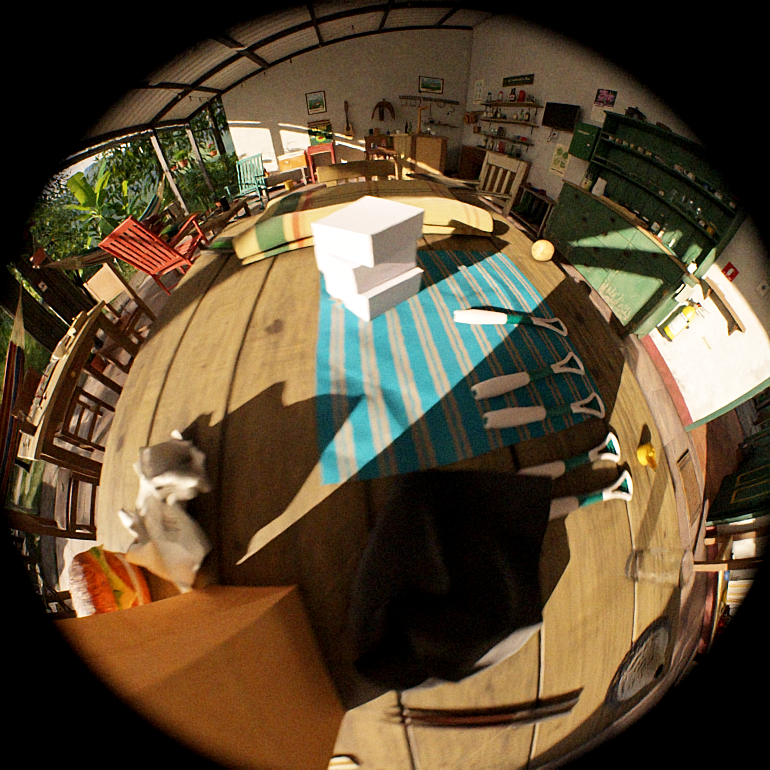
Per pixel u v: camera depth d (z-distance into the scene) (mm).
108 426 972
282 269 330
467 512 167
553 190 1726
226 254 393
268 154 2745
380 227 175
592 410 198
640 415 203
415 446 196
